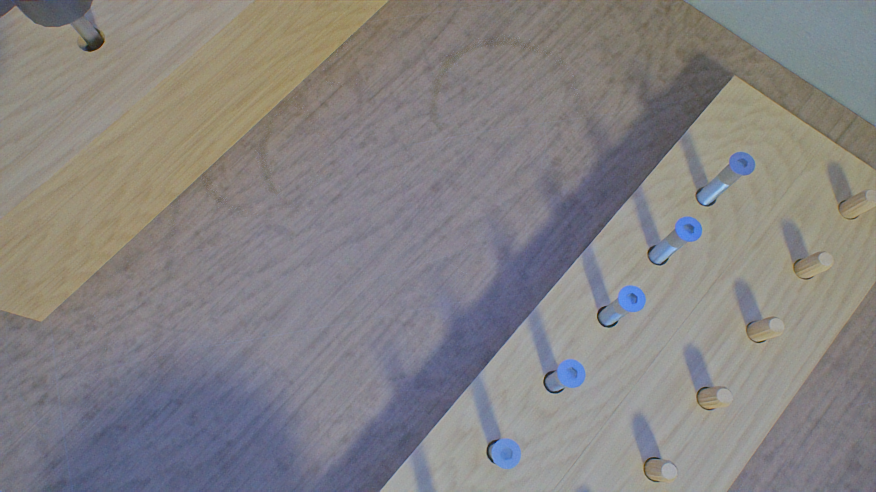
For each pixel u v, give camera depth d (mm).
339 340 289
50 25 230
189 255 302
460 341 289
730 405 258
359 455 274
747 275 274
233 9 261
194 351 289
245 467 273
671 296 272
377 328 291
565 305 271
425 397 281
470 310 293
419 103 326
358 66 333
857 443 274
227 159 317
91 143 244
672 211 283
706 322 268
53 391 284
